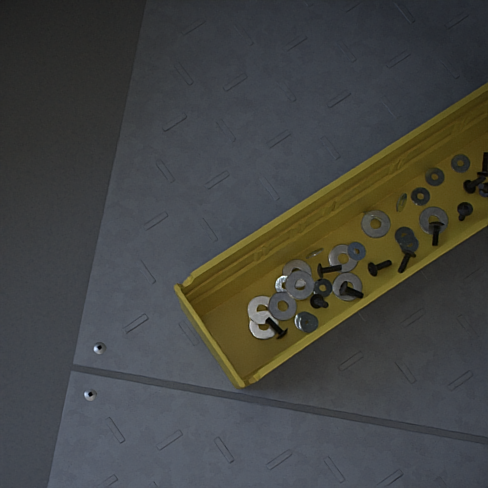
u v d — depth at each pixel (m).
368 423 0.891
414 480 0.881
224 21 0.960
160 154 0.938
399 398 0.894
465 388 0.895
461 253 0.916
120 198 0.931
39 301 0.916
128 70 0.954
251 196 0.929
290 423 0.892
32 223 0.929
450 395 0.894
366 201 0.899
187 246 0.922
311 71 0.950
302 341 0.805
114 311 0.912
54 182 0.936
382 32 0.956
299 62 0.952
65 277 0.920
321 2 0.962
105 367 0.903
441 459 0.884
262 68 0.951
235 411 0.894
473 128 0.898
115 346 0.906
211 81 0.950
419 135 0.838
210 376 0.900
